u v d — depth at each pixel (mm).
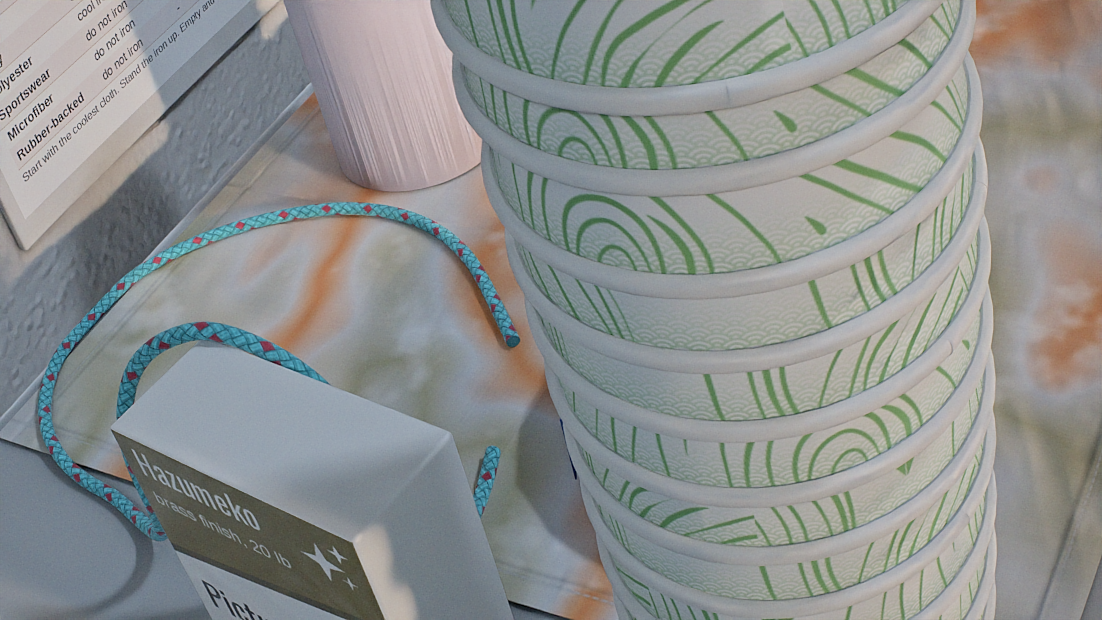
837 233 217
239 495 357
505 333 514
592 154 214
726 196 212
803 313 225
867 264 223
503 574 445
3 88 613
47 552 503
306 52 570
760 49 195
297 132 644
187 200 723
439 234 562
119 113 669
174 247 598
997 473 422
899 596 275
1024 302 466
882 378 238
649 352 235
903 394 243
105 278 688
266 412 371
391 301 548
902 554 267
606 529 293
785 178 206
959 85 225
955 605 291
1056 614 383
